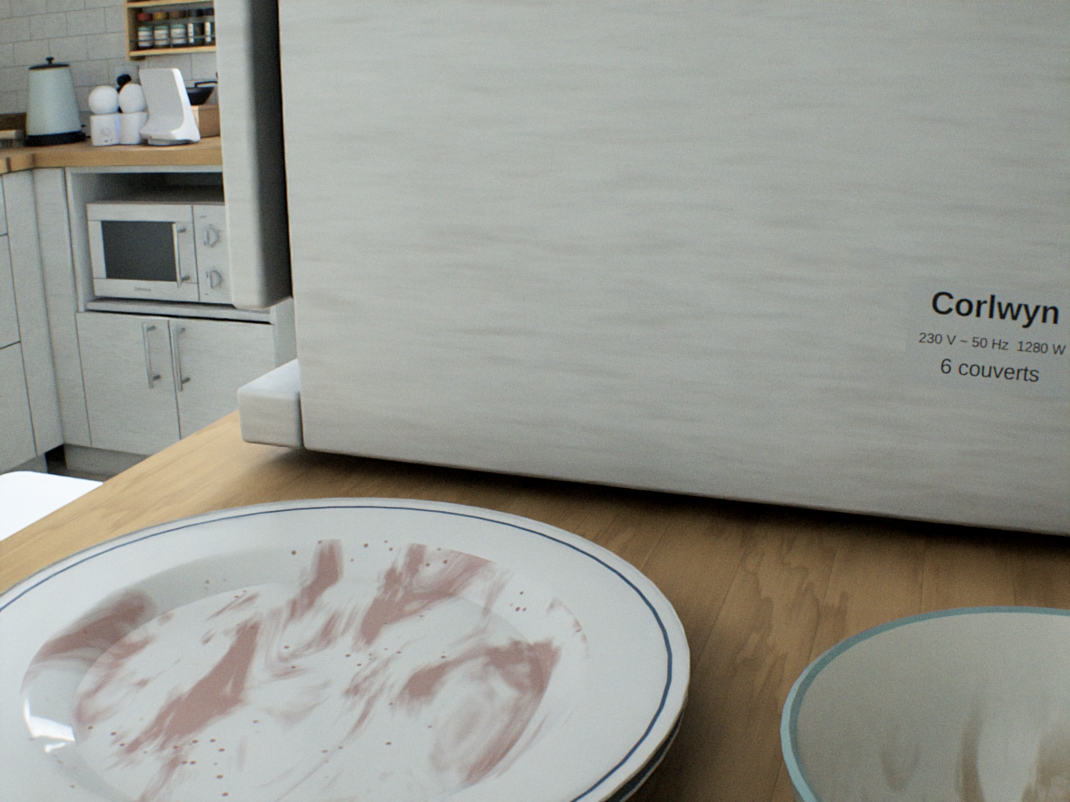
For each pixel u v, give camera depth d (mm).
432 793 330
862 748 317
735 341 516
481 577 453
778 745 372
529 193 527
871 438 508
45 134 2983
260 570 465
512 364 556
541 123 515
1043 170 449
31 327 2895
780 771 358
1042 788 318
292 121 556
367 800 327
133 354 2884
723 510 563
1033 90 441
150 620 430
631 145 505
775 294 503
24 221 2825
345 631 424
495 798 310
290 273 615
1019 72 441
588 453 556
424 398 577
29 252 2857
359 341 580
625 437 548
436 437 582
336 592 455
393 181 548
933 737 329
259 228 585
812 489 524
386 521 491
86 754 344
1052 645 328
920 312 484
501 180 530
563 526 547
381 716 370
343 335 582
